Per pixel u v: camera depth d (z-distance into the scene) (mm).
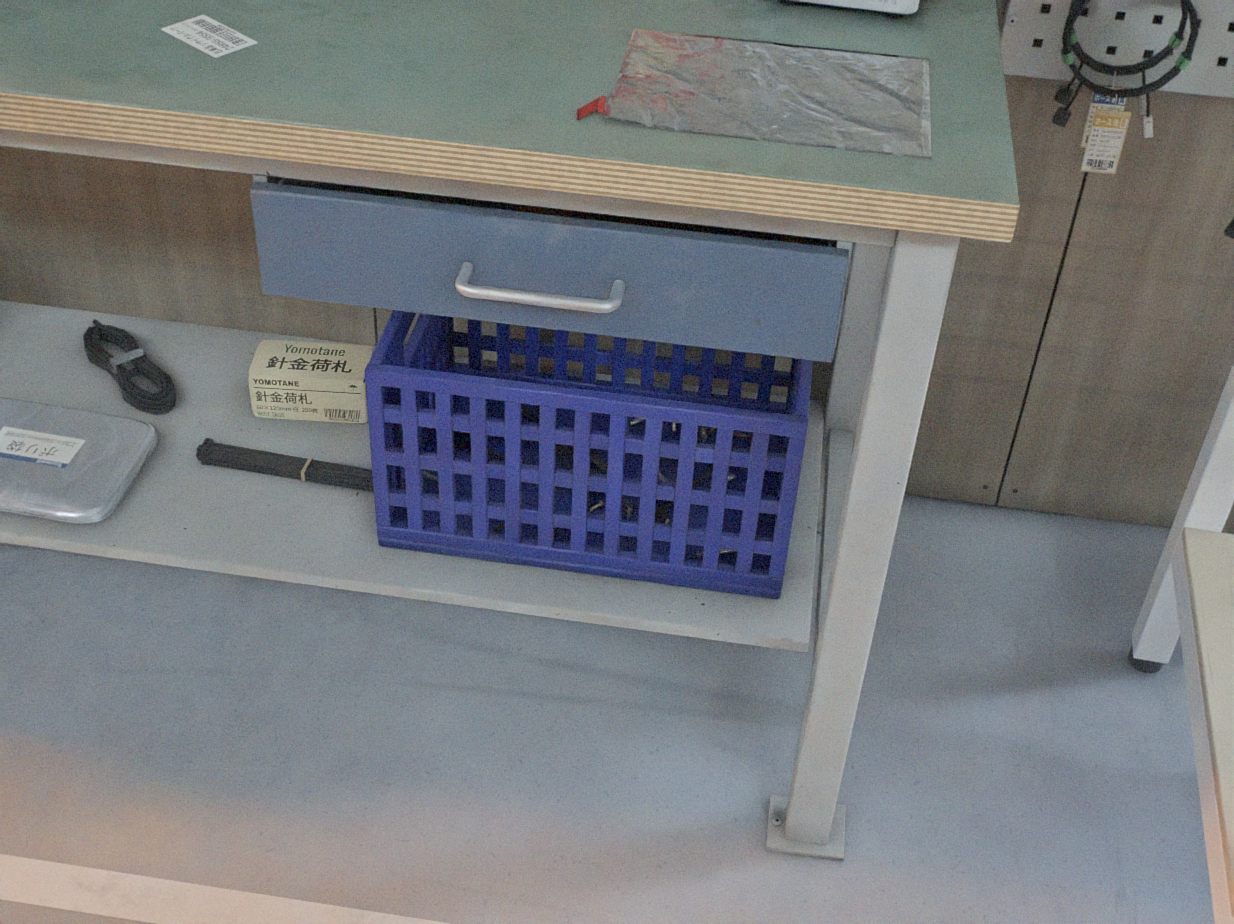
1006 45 1603
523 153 1081
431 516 1678
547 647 1798
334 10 1244
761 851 1589
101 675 1735
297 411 1811
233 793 1616
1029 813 1642
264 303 1989
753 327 1188
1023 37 1595
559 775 1654
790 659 1801
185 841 1567
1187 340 1823
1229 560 1623
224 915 1502
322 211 1178
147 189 1903
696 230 1300
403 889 1535
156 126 1111
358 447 1786
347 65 1167
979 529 1994
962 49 1239
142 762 1643
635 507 1688
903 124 1132
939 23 1277
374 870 1550
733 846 1592
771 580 1602
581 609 1597
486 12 1254
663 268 1166
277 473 1736
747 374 1806
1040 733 1730
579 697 1741
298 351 1818
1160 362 1848
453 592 1608
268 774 1638
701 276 1165
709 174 1070
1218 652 1517
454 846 1577
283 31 1209
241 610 1823
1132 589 1919
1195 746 1482
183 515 1682
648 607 1604
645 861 1573
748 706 1742
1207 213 1716
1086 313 1820
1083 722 1745
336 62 1171
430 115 1111
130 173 1892
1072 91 1590
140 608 1818
